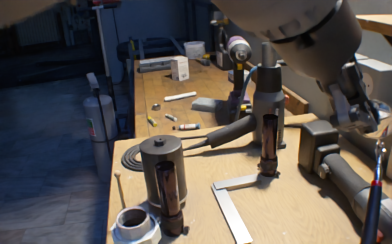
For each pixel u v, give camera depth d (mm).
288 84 1120
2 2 65
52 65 6026
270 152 641
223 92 1325
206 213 571
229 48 949
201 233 525
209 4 1991
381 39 624
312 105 969
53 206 2010
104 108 2053
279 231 514
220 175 682
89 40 8419
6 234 1755
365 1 651
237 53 916
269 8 206
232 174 682
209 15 2018
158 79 1567
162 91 1390
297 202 579
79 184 2242
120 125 2819
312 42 240
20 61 6914
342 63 250
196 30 2669
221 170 700
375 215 305
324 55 245
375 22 421
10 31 7690
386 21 409
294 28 222
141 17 3750
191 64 1801
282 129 755
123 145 839
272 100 713
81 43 8237
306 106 980
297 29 223
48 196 2116
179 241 510
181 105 1219
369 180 617
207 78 1526
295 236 499
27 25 7824
